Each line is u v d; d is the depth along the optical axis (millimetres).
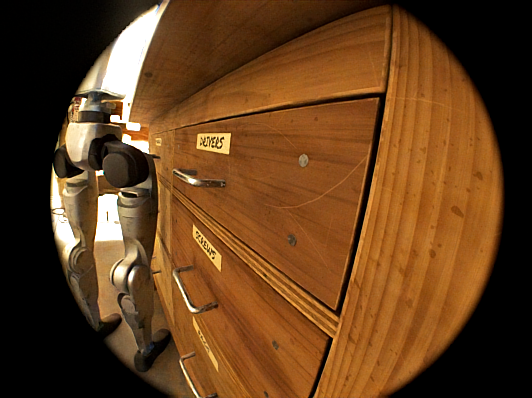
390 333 93
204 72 233
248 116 194
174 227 459
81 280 517
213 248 271
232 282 231
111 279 475
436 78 75
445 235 76
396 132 91
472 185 68
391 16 88
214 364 302
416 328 84
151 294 564
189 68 222
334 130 119
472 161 68
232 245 227
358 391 105
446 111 74
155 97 373
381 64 95
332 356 121
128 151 438
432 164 80
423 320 82
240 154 208
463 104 68
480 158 65
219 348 280
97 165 428
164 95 355
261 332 187
